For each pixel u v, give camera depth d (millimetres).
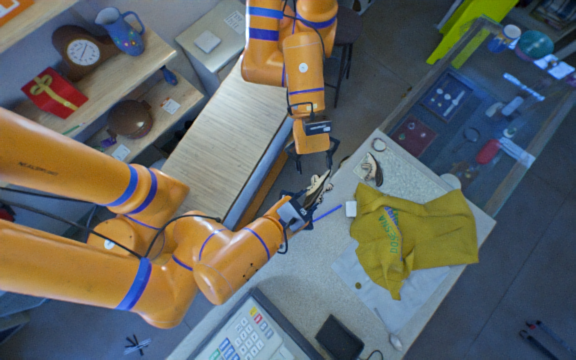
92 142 1345
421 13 2342
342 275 872
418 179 961
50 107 910
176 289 516
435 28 2293
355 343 806
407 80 2144
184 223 578
